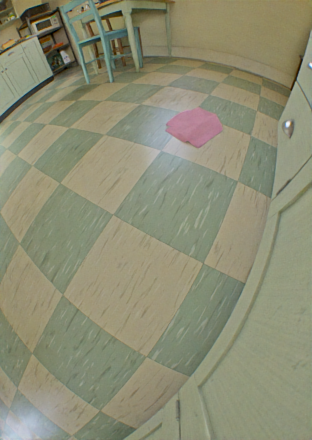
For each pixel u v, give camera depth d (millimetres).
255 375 99
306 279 126
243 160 543
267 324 150
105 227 482
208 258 417
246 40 755
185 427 86
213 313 355
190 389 174
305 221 177
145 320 364
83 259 446
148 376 291
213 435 51
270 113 686
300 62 587
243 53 904
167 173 543
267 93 815
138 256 438
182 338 335
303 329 87
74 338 346
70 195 549
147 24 965
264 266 244
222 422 65
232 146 577
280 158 369
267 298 189
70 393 252
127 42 1271
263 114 679
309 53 150
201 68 1041
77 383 274
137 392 266
